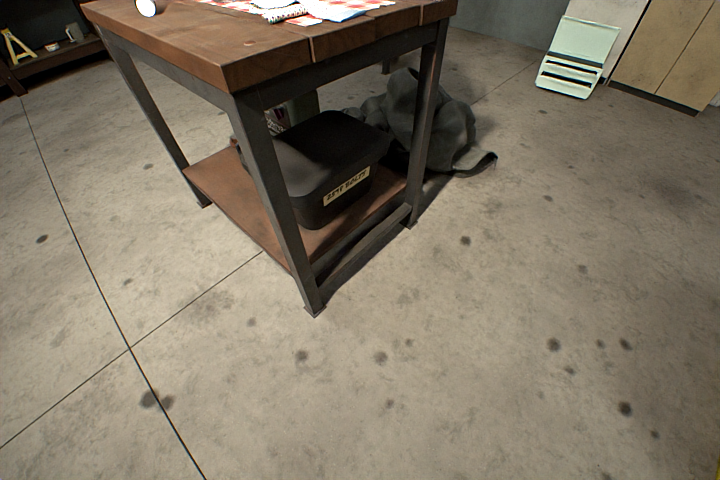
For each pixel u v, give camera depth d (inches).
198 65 15.32
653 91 80.03
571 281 42.10
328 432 30.08
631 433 29.47
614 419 30.45
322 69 19.21
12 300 38.87
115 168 59.21
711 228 49.16
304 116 42.27
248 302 39.73
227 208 39.37
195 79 17.79
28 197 53.60
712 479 26.11
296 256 28.30
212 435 29.57
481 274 42.88
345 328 37.55
